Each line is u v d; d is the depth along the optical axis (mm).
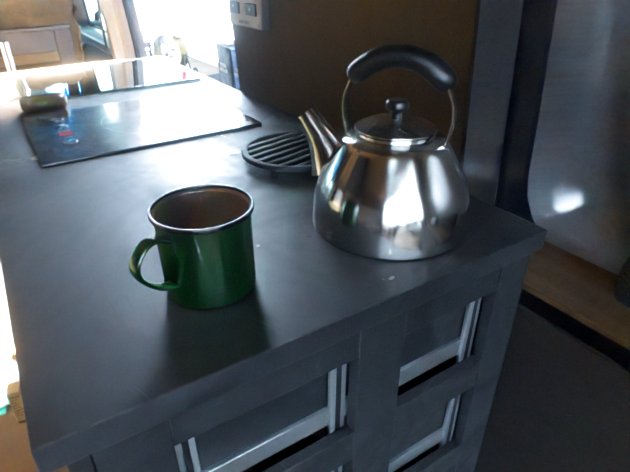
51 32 1930
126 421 326
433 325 552
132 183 652
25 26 1988
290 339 382
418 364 561
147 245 371
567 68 626
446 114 600
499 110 661
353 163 471
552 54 613
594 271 610
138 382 345
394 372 504
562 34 601
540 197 719
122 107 968
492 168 708
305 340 390
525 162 685
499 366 638
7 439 1361
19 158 742
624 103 628
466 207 491
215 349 374
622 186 672
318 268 469
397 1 605
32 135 822
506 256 505
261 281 451
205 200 450
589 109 654
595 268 616
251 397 402
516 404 662
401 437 626
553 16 589
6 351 1671
